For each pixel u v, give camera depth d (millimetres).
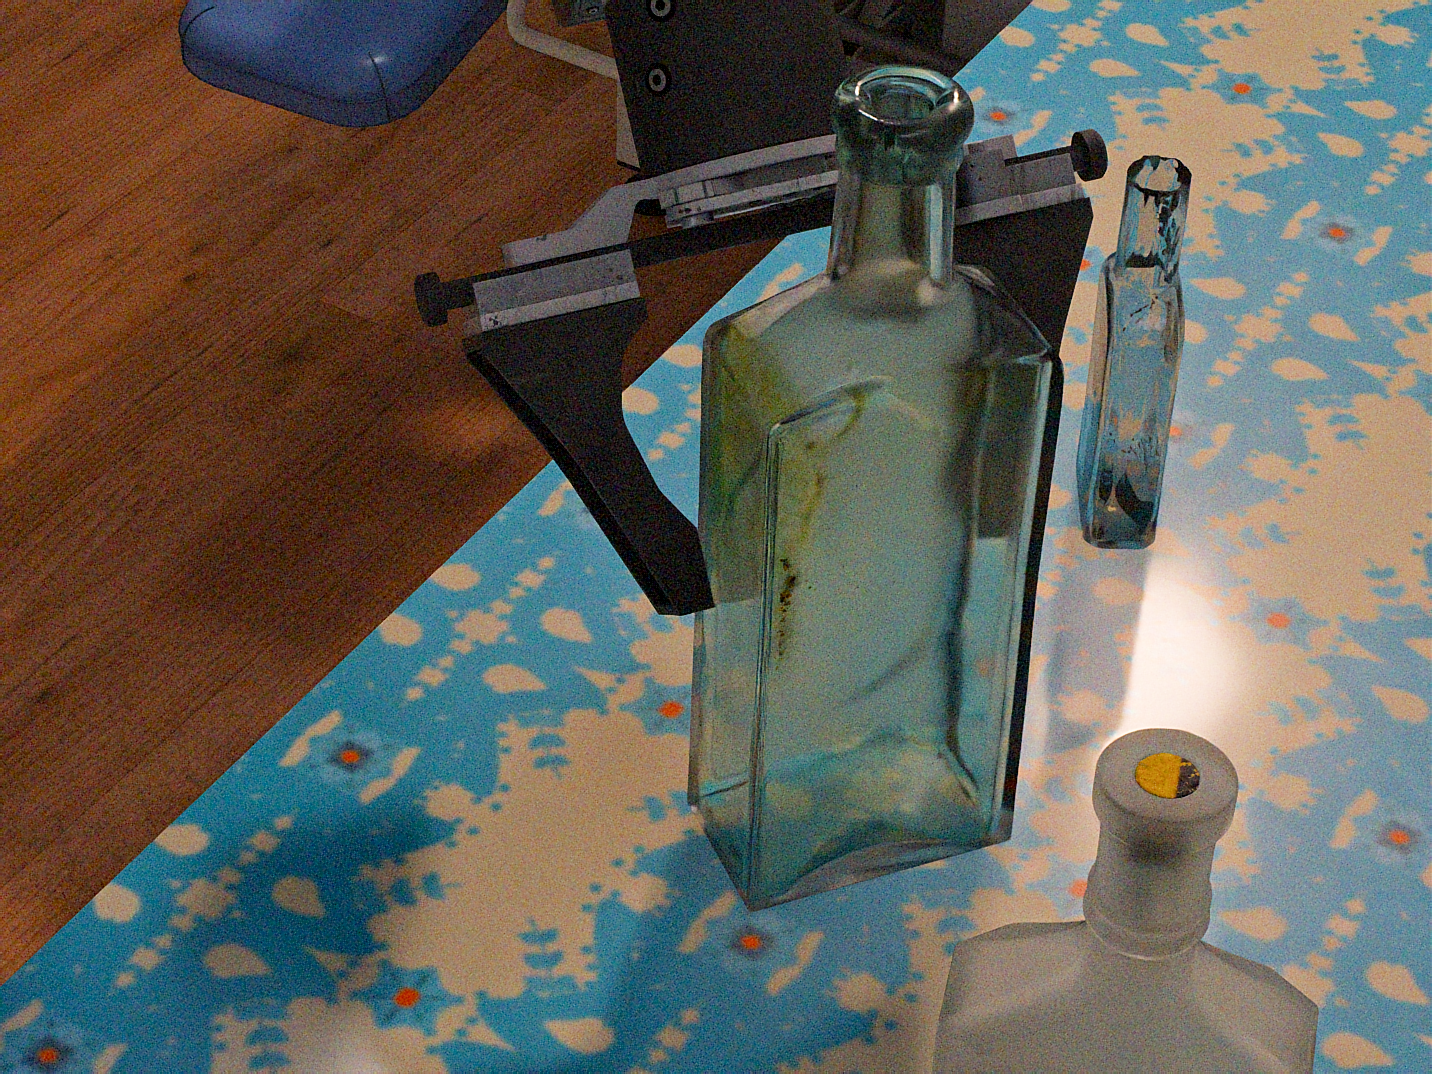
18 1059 829
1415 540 995
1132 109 1168
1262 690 943
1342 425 1036
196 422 2262
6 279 2379
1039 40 1200
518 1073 830
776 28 821
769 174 831
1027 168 855
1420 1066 840
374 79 1863
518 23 1778
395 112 1876
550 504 997
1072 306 1079
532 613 960
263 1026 839
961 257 847
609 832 894
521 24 1778
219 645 2094
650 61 827
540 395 821
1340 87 1182
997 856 891
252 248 2416
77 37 2623
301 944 861
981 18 2284
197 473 2222
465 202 2467
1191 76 1185
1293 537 994
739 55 819
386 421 2269
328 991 849
